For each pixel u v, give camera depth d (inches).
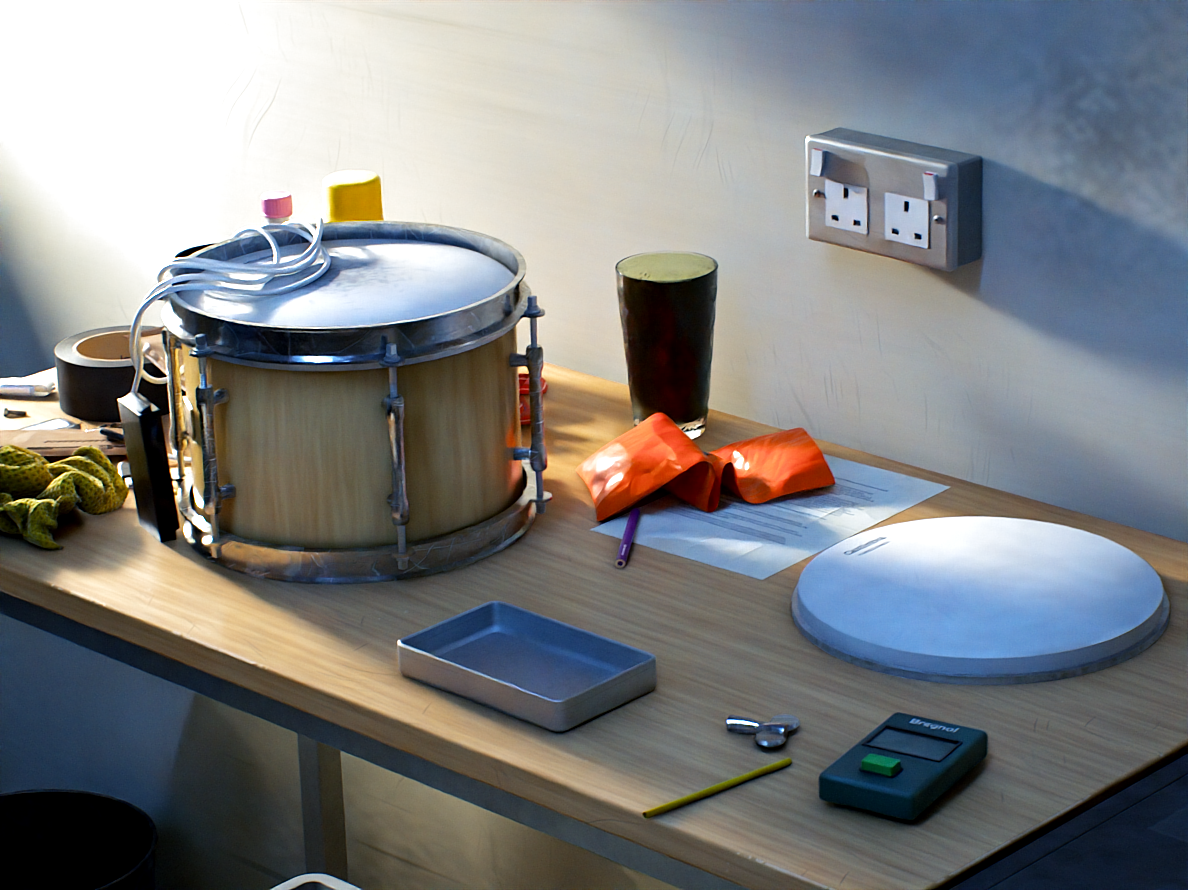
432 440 100.55
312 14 124.07
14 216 140.19
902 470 108.43
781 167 110.37
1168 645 95.14
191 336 100.73
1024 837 84.77
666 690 93.25
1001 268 105.26
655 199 114.68
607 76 114.64
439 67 120.20
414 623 98.06
